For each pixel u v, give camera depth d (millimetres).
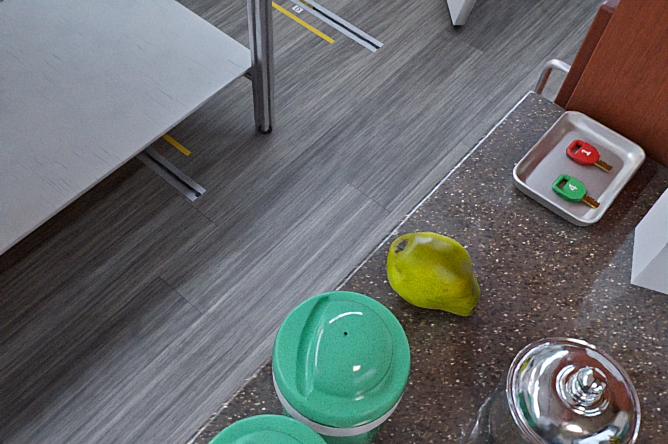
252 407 520
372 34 2101
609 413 436
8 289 1564
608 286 597
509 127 692
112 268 1607
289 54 2034
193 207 1714
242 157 1811
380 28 2118
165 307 1560
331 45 2065
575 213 633
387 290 582
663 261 562
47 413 1415
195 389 1459
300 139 1856
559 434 433
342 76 1996
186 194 1735
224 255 1643
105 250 1633
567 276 600
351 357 389
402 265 527
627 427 440
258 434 370
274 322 1554
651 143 674
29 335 1506
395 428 518
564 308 582
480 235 618
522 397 449
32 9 1736
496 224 626
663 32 593
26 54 1649
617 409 438
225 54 1688
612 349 564
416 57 2056
